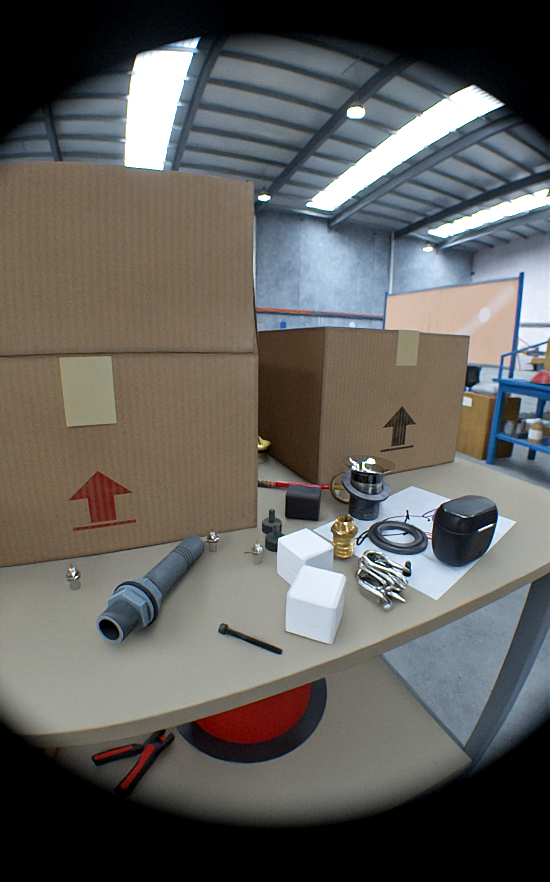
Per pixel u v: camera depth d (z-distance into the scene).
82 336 0.320
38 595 0.304
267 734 0.677
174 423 0.375
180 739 0.679
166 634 0.272
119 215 0.307
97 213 0.300
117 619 0.241
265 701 0.649
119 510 0.374
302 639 0.271
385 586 0.311
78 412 0.335
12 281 0.286
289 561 0.333
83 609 0.292
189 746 0.664
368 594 0.324
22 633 0.257
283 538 0.345
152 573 0.301
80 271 0.306
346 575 0.353
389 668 0.873
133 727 0.199
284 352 0.631
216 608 0.304
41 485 0.337
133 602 0.258
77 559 0.365
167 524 0.398
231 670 0.241
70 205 0.289
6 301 0.288
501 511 0.489
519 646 0.536
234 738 0.672
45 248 0.290
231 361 0.383
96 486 0.359
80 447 0.344
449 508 0.355
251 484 0.428
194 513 0.408
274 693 0.238
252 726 0.661
